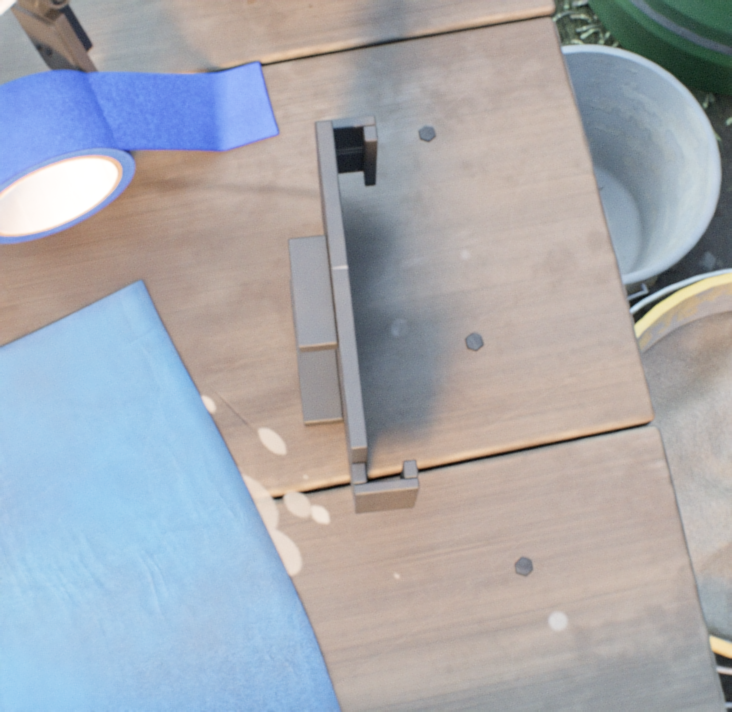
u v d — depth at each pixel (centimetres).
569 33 150.4
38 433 58.1
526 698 55.8
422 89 62.1
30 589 56.2
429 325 59.5
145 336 59.2
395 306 59.7
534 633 56.5
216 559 56.9
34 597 56.2
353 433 48.3
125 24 62.7
